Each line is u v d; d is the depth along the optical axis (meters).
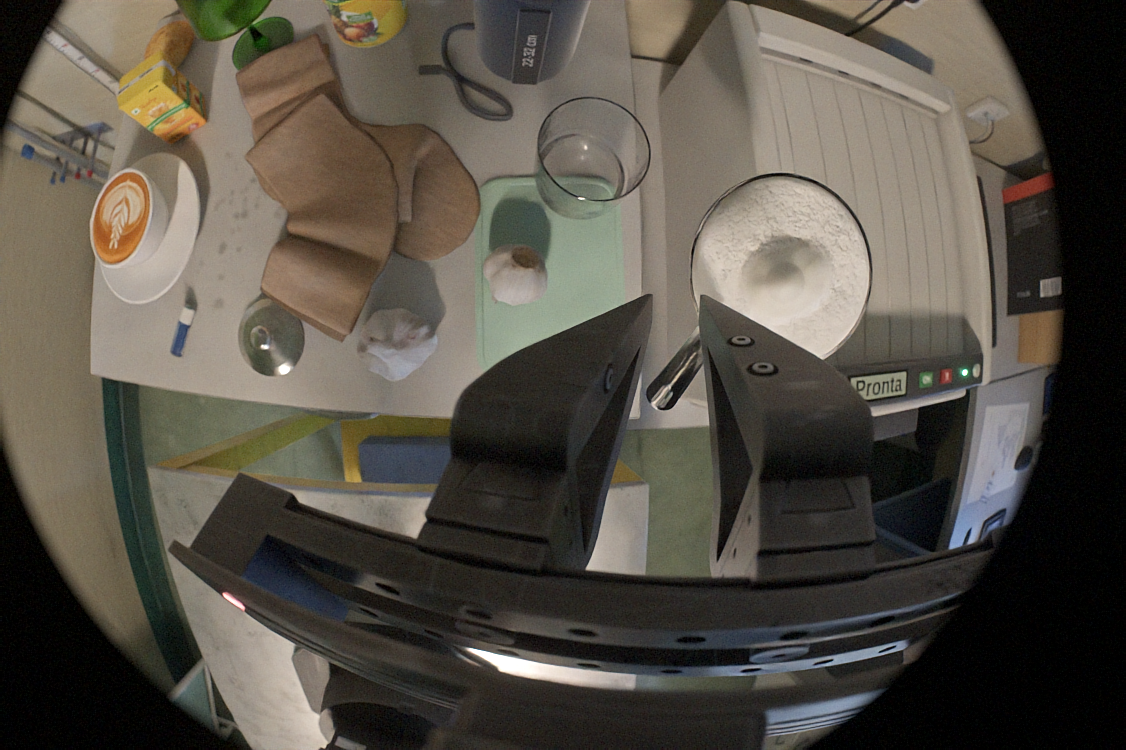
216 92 0.416
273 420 1.242
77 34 0.383
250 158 0.391
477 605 0.057
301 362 0.398
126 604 0.926
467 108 0.424
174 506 0.351
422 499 0.371
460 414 0.077
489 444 0.075
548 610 0.054
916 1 0.315
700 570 1.271
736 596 0.050
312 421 0.798
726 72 0.396
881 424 0.372
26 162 0.698
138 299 0.372
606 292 0.418
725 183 0.417
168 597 1.128
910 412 0.375
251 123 0.415
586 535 0.098
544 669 0.358
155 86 0.312
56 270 0.889
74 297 0.980
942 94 0.387
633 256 0.425
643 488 0.383
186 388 0.386
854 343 0.385
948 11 0.336
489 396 0.078
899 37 0.437
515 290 0.369
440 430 1.058
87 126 0.665
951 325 0.398
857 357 0.384
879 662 0.539
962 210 0.398
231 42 0.423
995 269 0.644
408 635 0.347
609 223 0.424
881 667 0.524
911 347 0.389
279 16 0.429
